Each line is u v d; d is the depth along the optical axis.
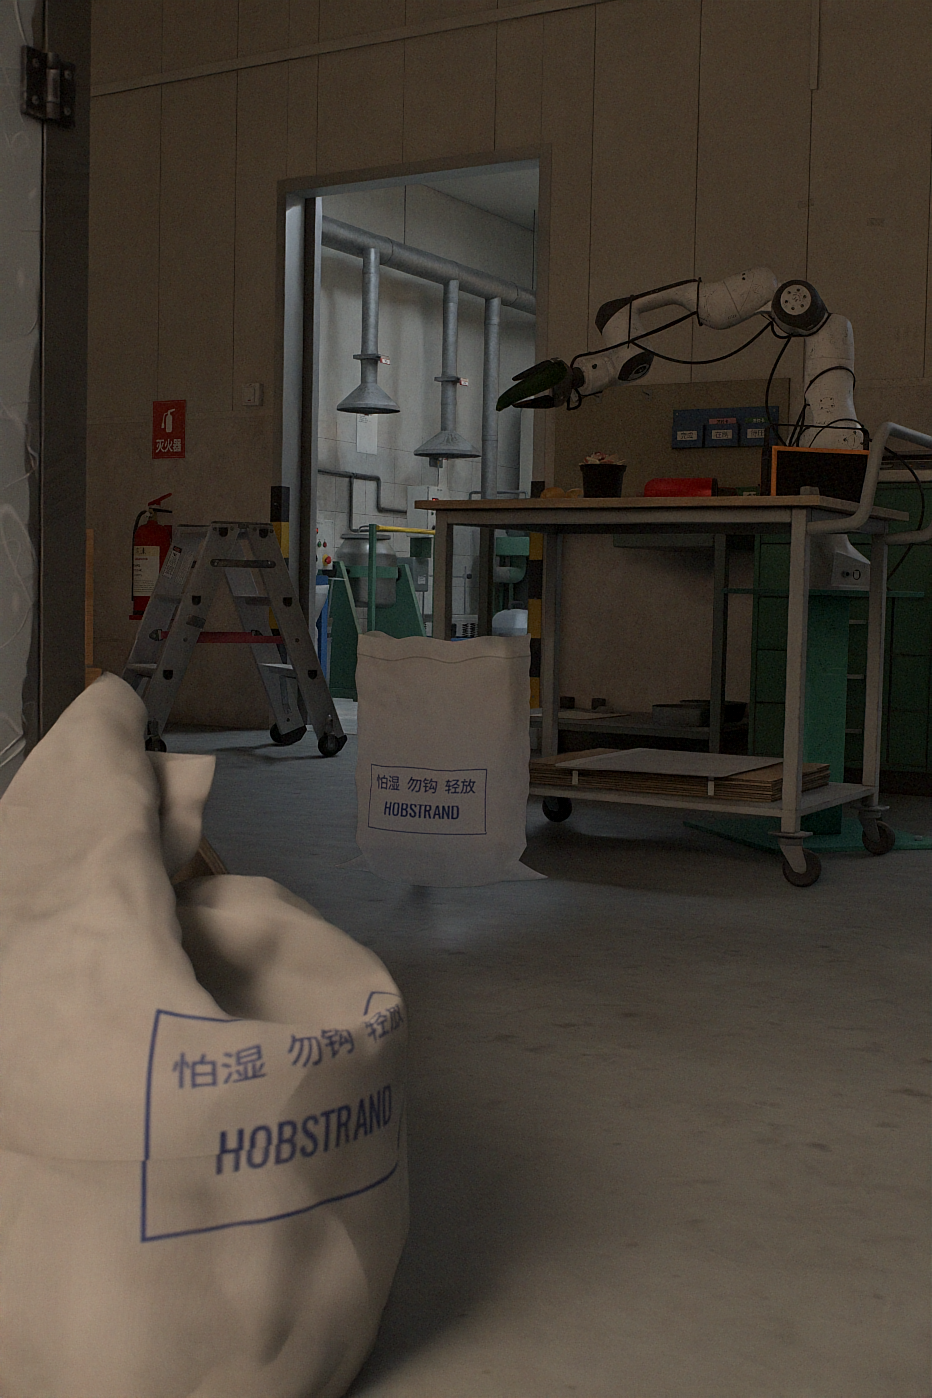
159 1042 0.988
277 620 5.433
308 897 2.957
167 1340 0.984
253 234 6.453
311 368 6.507
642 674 5.679
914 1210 1.487
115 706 1.200
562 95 5.735
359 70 6.164
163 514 6.753
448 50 5.962
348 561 8.673
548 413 5.820
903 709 5.196
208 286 6.580
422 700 3.096
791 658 3.141
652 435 5.605
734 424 5.426
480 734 3.072
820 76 5.260
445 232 10.074
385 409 8.903
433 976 2.366
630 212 5.623
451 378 9.495
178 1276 0.990
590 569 5.763
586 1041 2.036
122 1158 0.974
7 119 1.231
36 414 1.273
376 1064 1.077
